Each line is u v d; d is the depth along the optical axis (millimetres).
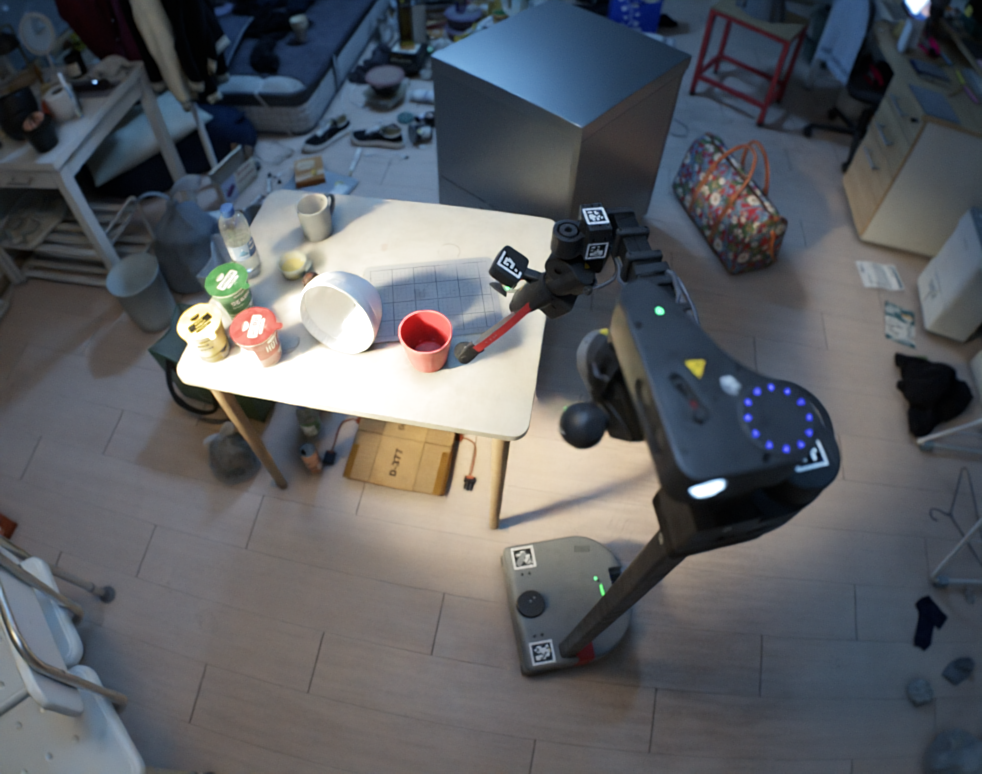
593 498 1898
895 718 1462
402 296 1408
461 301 1400
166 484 1906
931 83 2091
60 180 1783
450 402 1260
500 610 1707
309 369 1303
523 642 1512
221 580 1737
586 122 1668
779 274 2422
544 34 1963
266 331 1228
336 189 2656
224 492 1897
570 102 1723
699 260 2455
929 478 1901
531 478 1936
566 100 1729
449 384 1284
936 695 1483
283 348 1333
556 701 1561
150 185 2605
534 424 2042
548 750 1486
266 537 1818
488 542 1821
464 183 2226
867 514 1839
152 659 1590
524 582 1598
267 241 1515
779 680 1563
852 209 2596
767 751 1451
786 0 4043
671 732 1501
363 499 1895
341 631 1667
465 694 1574
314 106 2874
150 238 2461
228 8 3220
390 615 1696
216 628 1655
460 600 1723
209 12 1967
